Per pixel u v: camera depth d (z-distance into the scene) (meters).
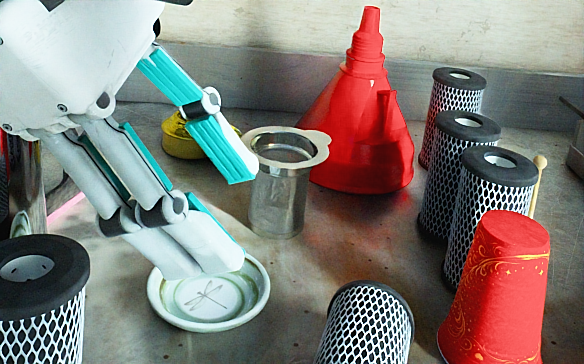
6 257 0.351
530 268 0.446
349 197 0.693
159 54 0.320
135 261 0.550
